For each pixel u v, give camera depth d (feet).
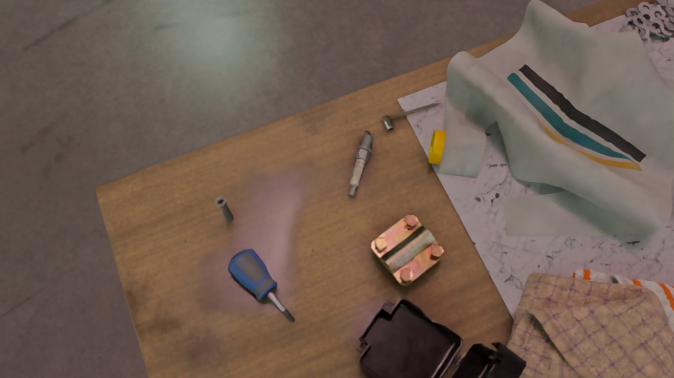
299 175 2.133
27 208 5.047
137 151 5.258
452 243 2.040
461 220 2.066
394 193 2.109
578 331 1.762
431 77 2.293
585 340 1.757
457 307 1.956
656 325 1.709
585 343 1.757
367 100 2.253
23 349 4.606
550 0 5.921
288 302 1.959
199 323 1.931
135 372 4.546
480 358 1.788
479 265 2.011
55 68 5.580
